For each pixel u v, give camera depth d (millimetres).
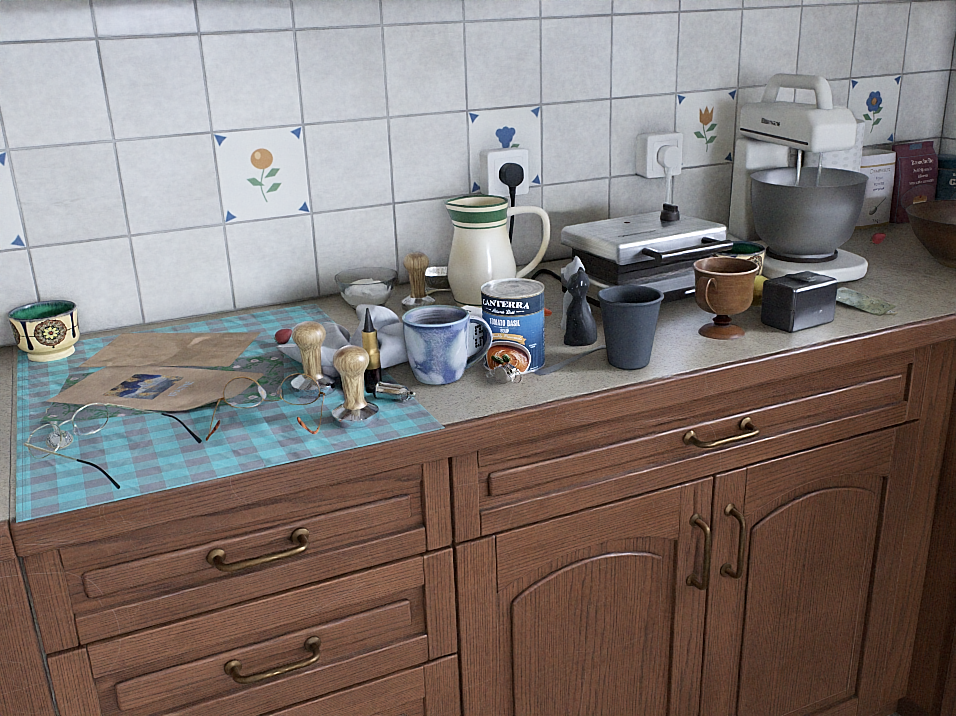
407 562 1212
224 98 1504
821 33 1946
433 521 1209
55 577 1026
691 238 1505
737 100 1913
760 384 1336
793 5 1898
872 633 1674
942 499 1639
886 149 2119
